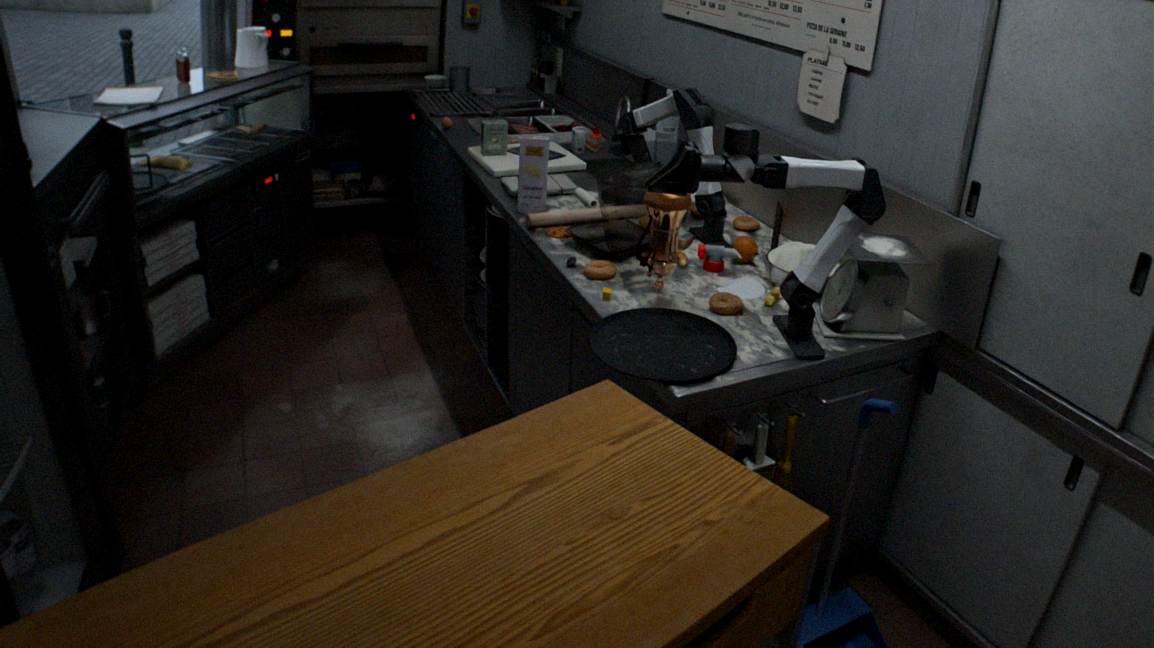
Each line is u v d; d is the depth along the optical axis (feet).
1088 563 5.484
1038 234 5.667
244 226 9.526
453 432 8.639
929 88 6.502
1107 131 5.109
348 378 9.202
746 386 5.277
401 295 11.609
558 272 6.546
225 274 9.115
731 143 5.169
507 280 8.676
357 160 13.935
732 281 6.752
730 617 3.503
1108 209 5.156
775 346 5.779
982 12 5.958
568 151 10.028
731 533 3.391
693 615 2.881
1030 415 5.825
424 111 11.135
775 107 8.308
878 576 7.436
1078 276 5.400
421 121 11.725
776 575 3.325
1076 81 5.276
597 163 9.881
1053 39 5.396
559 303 6.805
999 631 6.152
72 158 5.736
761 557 3.266
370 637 2.437
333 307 10.837
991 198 6.009
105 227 6.916
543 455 3.706
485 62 13.317
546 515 3.295
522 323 7.818
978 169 6.092
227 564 2.564
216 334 9.287
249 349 9.281
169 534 6.073
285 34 11.238
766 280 6.936
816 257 5.694
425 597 2.686
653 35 10.453
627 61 11.168
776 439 5.863
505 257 8.926
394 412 8.755
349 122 15.317
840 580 7.366
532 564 2.990
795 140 8.029
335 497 3.084
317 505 3.006
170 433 7.356
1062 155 5.435
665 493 3.592
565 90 12.846
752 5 8.435
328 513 2.979
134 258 7.309
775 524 3.493
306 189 11.125
